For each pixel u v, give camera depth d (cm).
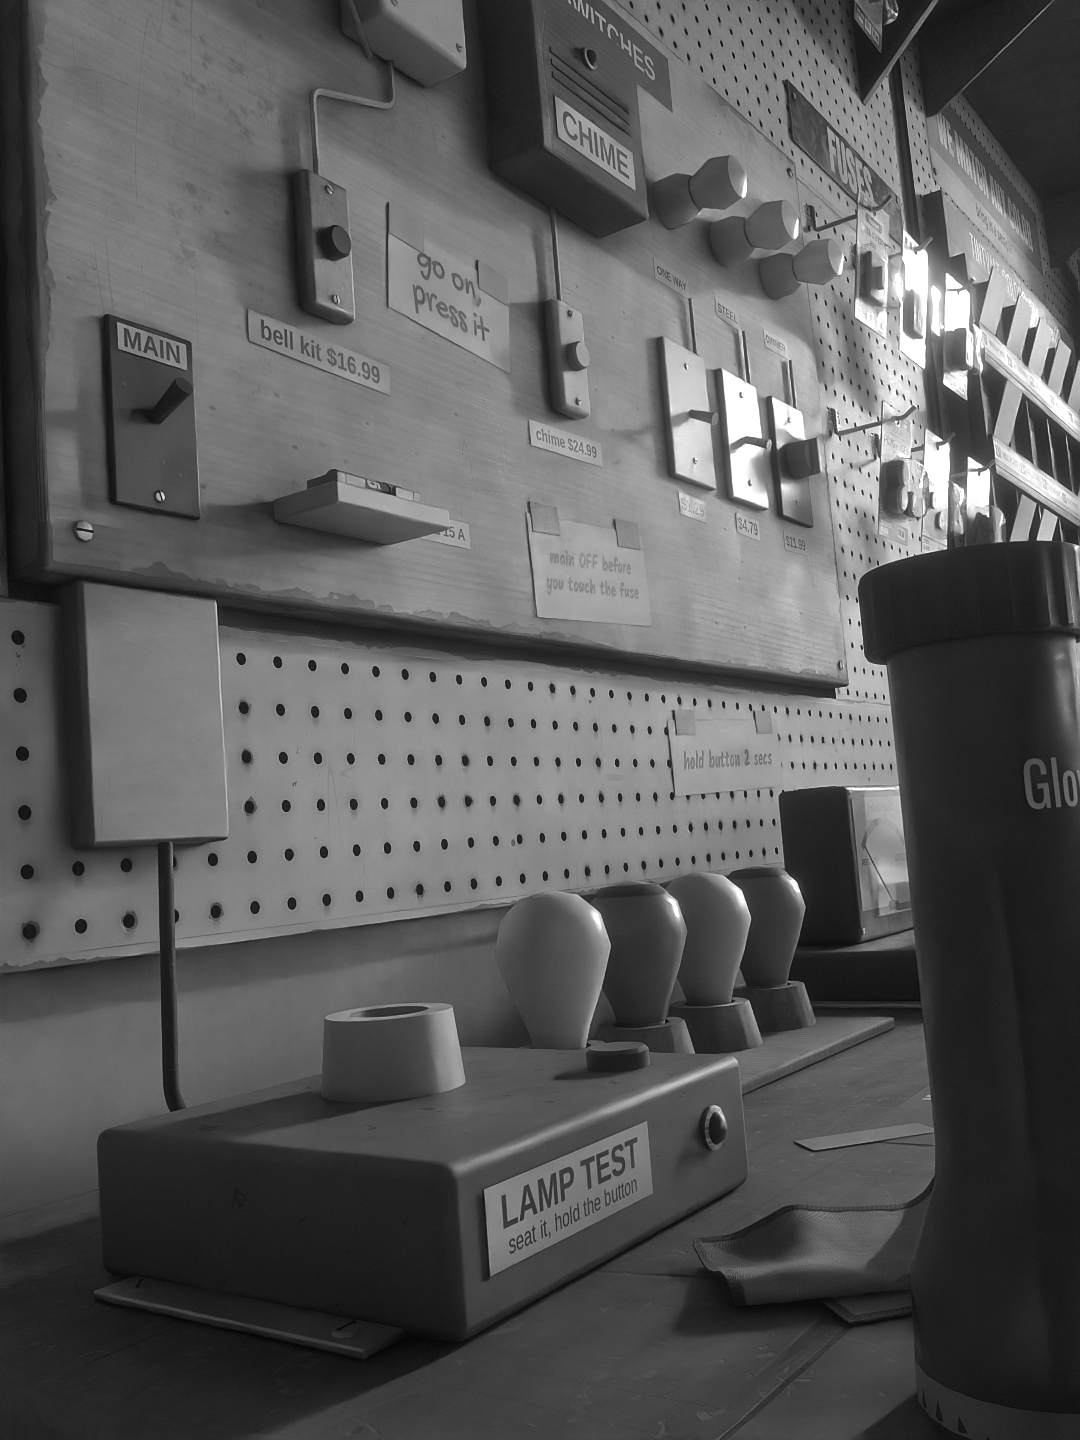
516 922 64.8
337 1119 43.4
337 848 70.9
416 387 78.5
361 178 76.6
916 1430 28.7
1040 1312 26.7
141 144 63.1
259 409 67.6
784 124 138.3
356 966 73.3
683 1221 45.8
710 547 107.9
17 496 57.3
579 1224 40.3
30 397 57.0
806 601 122.9
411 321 78.9
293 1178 39.1
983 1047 28.3
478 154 86.9
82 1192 57.6
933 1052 29.6
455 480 80.6
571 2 99.7
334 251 71.2
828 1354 33.2
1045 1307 26.7
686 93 114.9
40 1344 38.3
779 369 124.4
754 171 125.3
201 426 64.2
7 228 58.6
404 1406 32.1
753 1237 41.4
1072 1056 27.8
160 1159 42.6
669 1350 34.3
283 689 69.1
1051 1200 27.5
